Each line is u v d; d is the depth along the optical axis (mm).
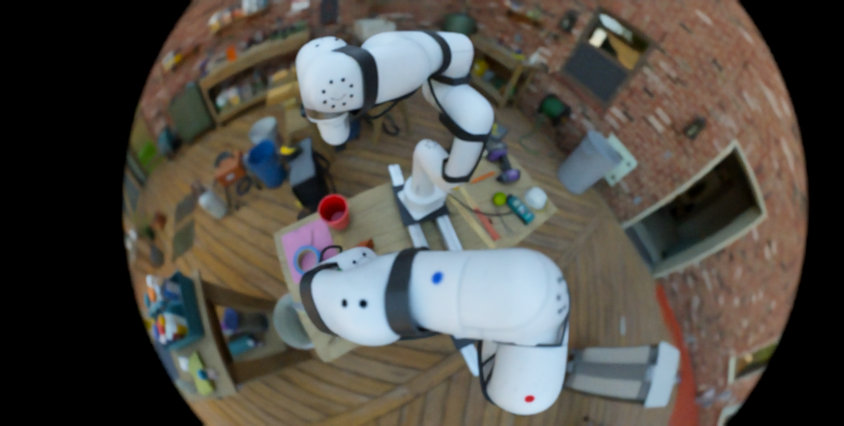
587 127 2324
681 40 767
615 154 2021
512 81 2432
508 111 2973
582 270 1814
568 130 2573
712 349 978
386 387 904
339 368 874
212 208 816
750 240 670
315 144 1670
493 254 149
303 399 627
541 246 1820
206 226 837
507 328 114
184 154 843
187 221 701
